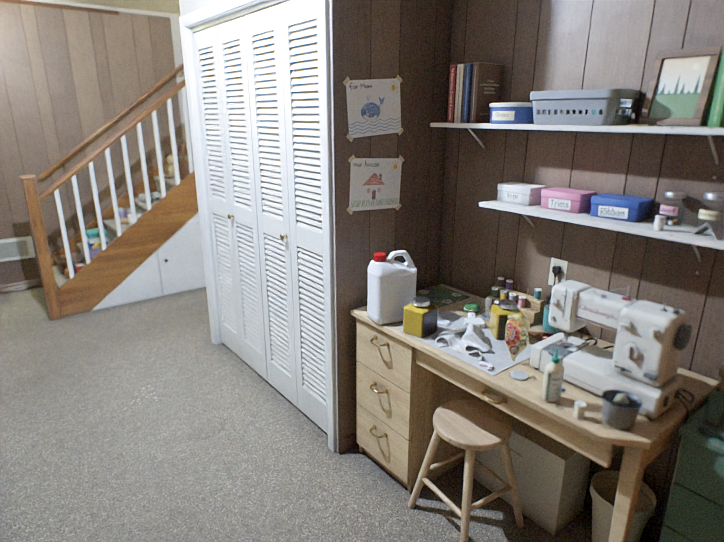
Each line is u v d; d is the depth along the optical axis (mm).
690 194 1554
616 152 1707
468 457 1762
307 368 2534
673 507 1442
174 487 2151
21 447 2410
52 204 4530
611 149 1719
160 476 2217
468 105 1977
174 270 4404
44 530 1931
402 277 1962
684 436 1372
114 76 4590
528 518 1989
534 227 2017
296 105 2153
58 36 4263
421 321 1845
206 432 2522
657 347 1344
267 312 2782
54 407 2737
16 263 4469
